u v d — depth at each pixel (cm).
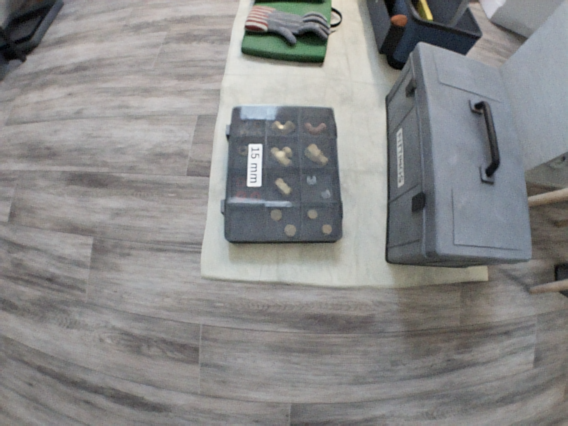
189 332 54.2
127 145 63.5
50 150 62.1
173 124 65.5
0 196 57.7
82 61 70.0
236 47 72.3
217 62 70.8
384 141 67.4
